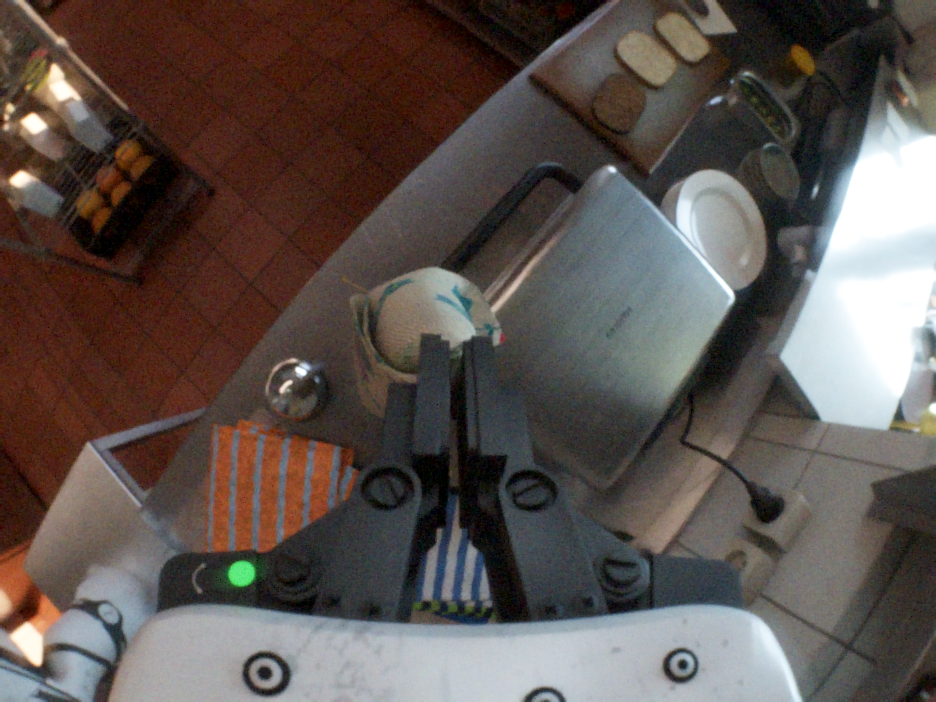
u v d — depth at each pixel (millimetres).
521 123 623
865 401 509
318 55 1456
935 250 575
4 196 1210
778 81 722
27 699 235
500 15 1348
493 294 479
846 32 602
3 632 262
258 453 525
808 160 723
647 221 496
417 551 83
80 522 555
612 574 66
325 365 573
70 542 548
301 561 65
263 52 1421
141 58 1333
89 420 1287
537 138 626
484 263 608
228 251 1396
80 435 1276
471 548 569
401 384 106
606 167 498
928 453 294
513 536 69
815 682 246
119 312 1323
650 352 491
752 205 609
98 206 1122
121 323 1323
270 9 1425
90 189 1108
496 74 1558
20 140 721
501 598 80
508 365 466
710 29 695
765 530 412
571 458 476
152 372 1341
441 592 555
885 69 583
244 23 1408
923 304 554
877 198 533
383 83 1491
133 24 1319
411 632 50
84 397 1286
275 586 62
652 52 636
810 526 395
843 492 381
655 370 492
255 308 1408
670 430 645
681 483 647
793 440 513
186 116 1372
